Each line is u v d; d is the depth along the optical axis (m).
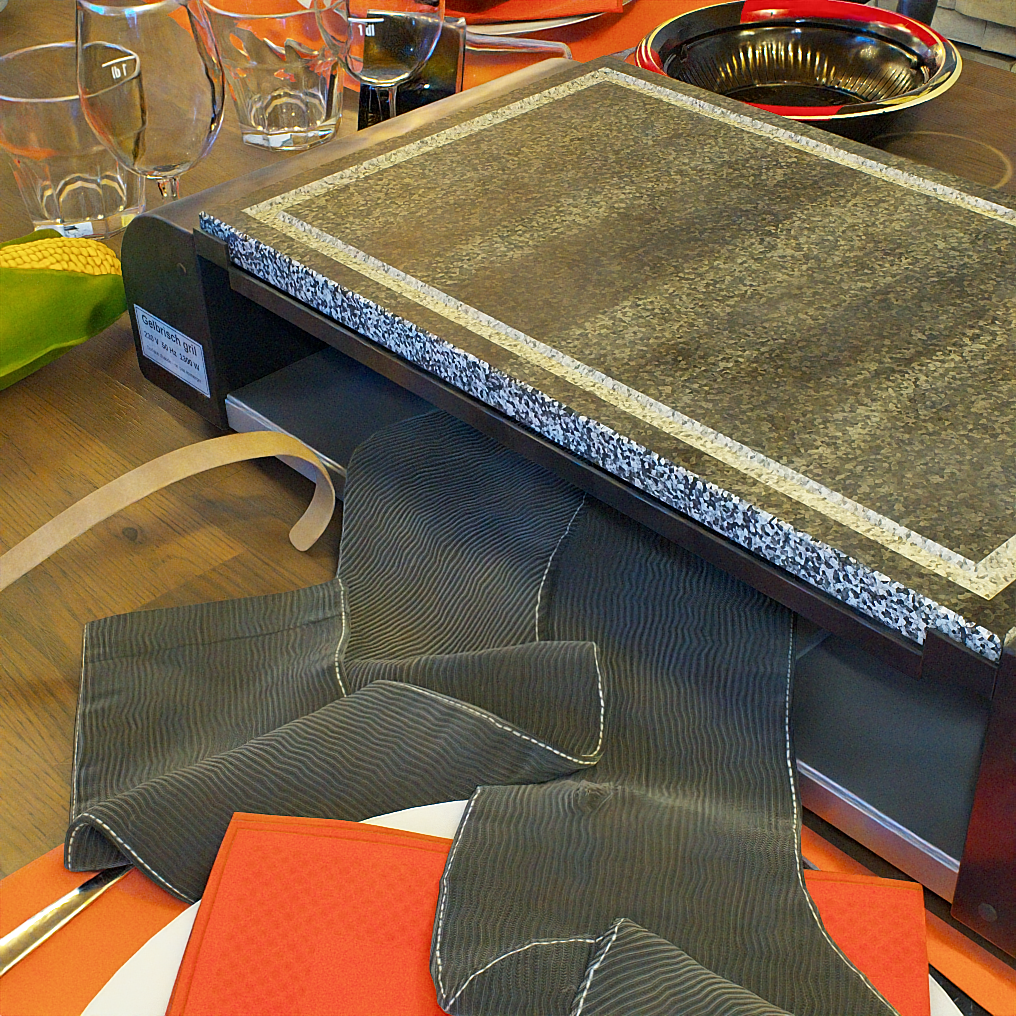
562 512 0.601
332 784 0.506
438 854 0.482
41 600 0.628
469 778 0.504
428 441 0.645
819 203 0.628
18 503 0.681
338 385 0.692
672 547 0.589
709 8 1.014
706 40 1.010
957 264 0.585
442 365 0.557
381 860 0.481
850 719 0.520
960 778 0.498
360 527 0.626
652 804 0.493
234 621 0.609
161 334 0.701
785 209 0.624
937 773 0.500
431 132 0.693
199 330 0.674
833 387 0.521
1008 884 0.453
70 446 0.715
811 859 0.512
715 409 0.512
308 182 0.656
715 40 1.013
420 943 0.467
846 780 0.499
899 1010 0.436
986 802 0.445
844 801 0.495
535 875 0.474
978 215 0.616
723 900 0.464
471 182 0.652
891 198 0.630
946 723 0.517
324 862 0.481
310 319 0.604
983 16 2.533
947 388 0.518
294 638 0.596
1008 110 0.982
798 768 0.506
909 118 0.977
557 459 0.526
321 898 0.471
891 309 0.560
